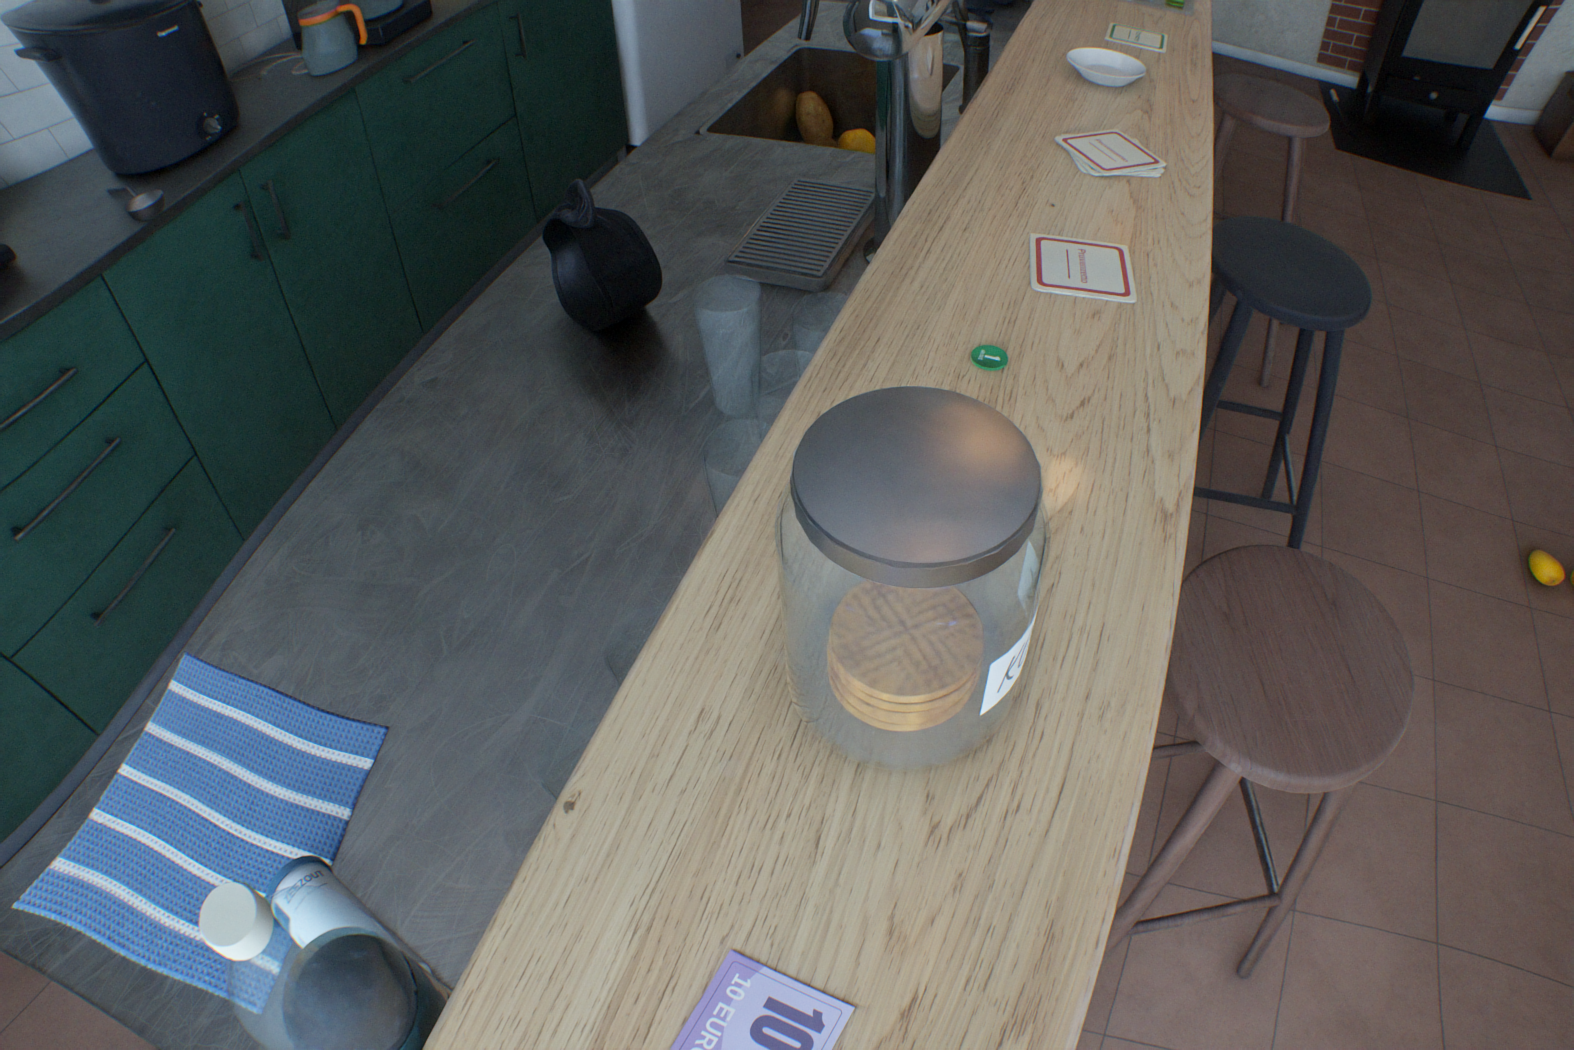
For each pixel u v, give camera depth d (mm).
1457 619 1852
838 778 508
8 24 1483
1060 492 638
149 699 791
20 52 1484
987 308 778
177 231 1614
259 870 676
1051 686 539
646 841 486
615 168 1419
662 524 919
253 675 811
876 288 801
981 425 446
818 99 1806
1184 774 1676
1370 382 2410
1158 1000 1390
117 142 1615
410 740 766
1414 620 1862
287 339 2031
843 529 407
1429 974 1350
